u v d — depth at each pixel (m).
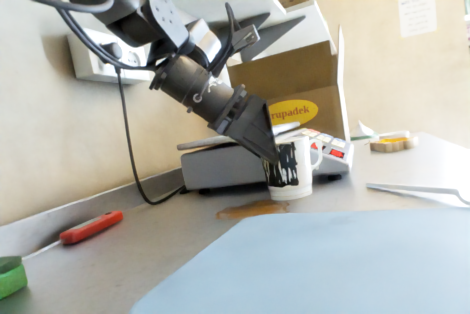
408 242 0.255
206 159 0.626
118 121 0.652
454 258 0.219
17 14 0.482
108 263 0.347
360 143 1.052
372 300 0.188
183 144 0.636
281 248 0.290
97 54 0.334
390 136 0.969
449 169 0.488
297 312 0.190
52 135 0.510
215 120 0.454
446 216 0.294
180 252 0.341
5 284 0.303
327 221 0.340
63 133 0.529
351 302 0.190
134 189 0.650
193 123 0.939
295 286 0.220
